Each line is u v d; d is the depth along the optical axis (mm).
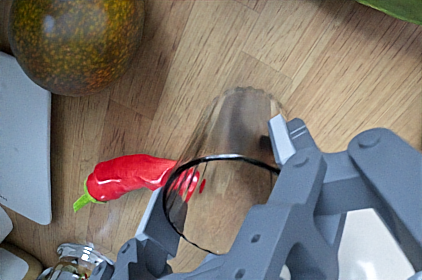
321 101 167
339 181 65
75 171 261
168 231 125
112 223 307
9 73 180
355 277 121
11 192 284
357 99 161
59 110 215
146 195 262
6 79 184
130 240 112
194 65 170
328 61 150
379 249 123
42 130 211
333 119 173
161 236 119
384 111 161
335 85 158
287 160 77
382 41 135
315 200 64
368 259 122
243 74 167
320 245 64
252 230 59
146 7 151
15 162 246
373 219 135
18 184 270
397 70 143
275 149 88
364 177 58
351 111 167
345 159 68
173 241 125
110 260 344
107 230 319
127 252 105
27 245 407
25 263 402
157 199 130
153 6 150
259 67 162
